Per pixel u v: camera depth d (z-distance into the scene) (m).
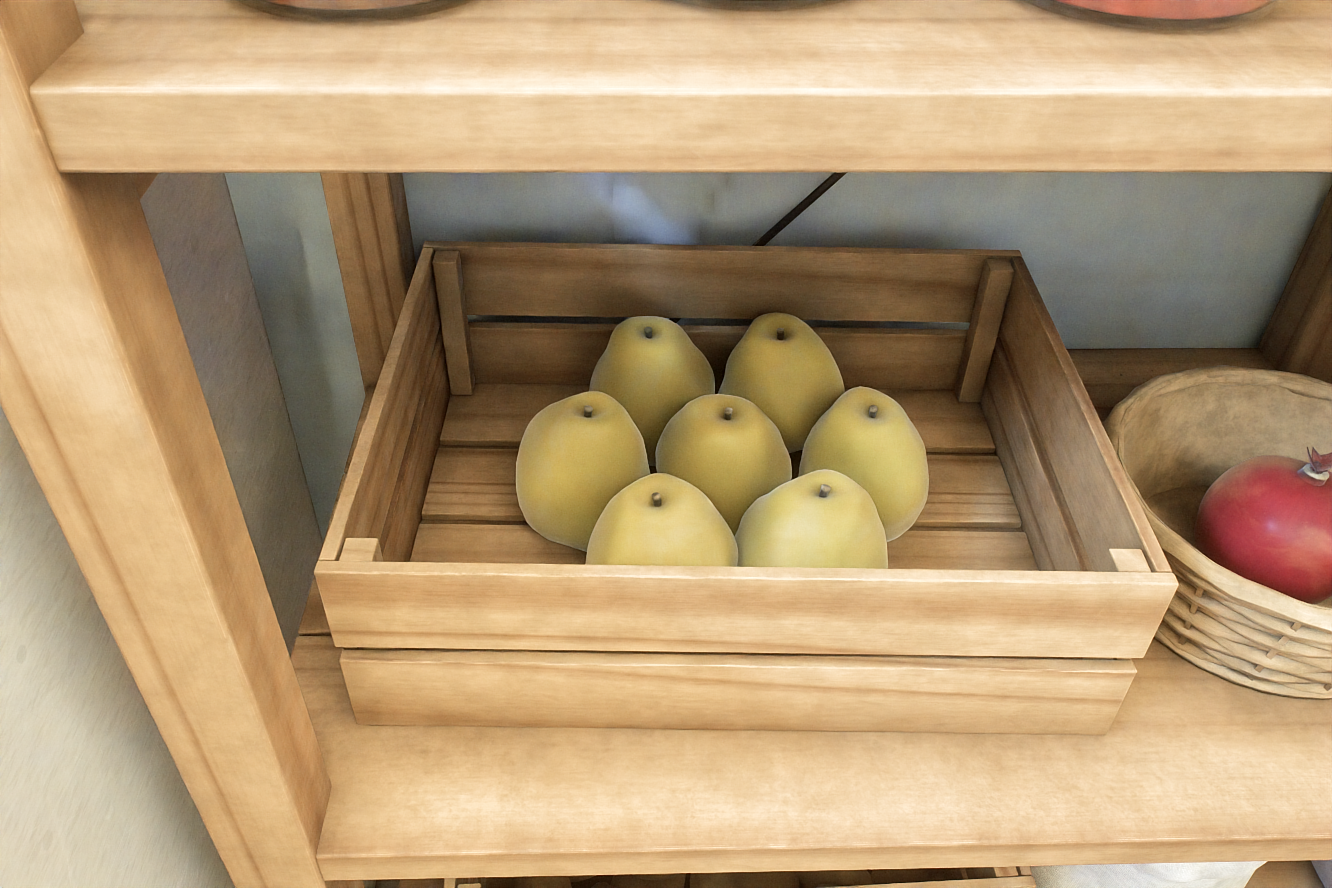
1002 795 0.551
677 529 0.571
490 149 0.288
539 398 0.781
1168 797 0.552
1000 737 0.577
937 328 0.852
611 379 0.687
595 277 0.736
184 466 0.370
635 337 0.683
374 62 0.290
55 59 0.288
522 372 0.789
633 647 0.533
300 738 0.498
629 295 0.746
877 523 0.586
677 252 0.723
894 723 0.573
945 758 0.567
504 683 0.553
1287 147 0.295
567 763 0.562
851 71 0.290
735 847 0.528
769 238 0.776
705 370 0.710
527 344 0.773
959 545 0.675
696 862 0.535
